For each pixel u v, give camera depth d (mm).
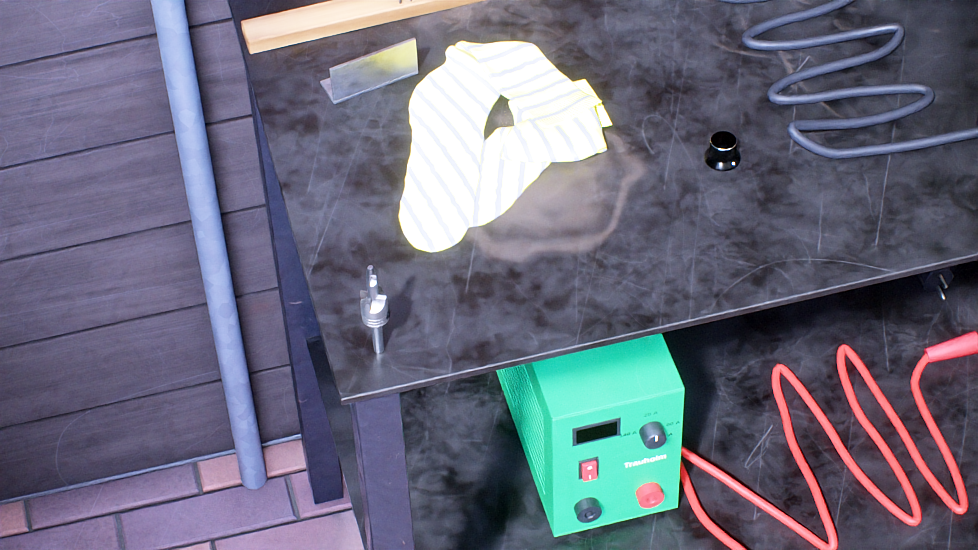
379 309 1679
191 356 2557
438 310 1752
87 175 2312
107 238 2391
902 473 2259
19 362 2489
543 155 1845
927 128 1870
